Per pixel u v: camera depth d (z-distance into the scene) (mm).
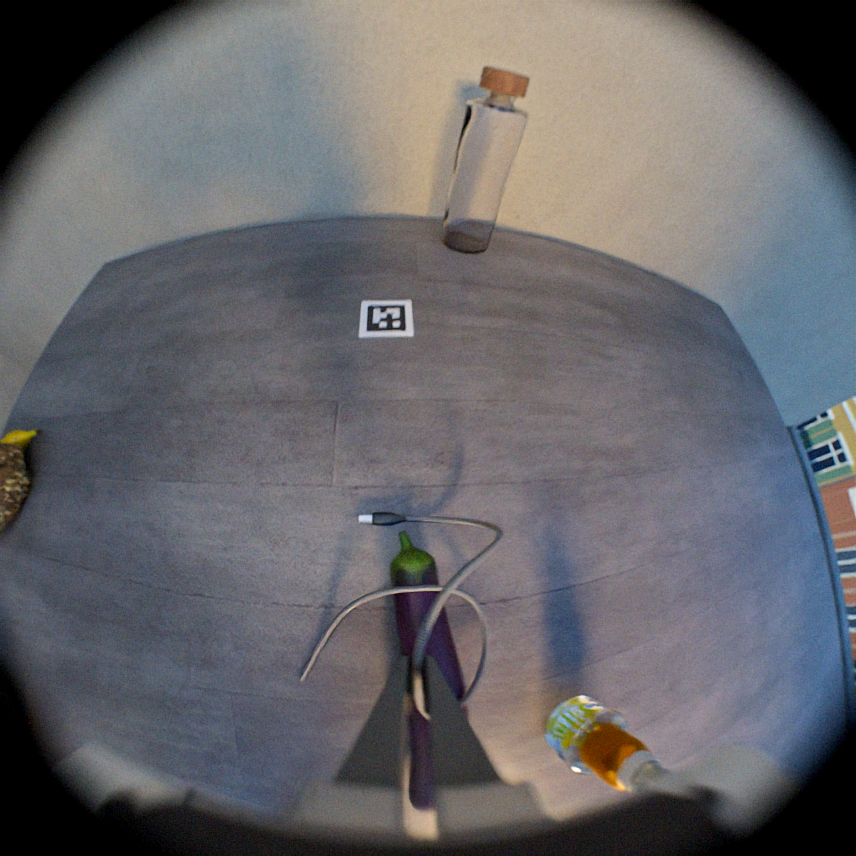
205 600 176
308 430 247
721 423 338
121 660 134
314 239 361
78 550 158
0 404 446
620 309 392
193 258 328
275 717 149
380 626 195
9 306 321
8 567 123
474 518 238
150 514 192
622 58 174
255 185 350
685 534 255
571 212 441
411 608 174
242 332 280
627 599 222
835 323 520
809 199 243
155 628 155
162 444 218
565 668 193
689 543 252
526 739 164
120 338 256
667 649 202
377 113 278
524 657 195
